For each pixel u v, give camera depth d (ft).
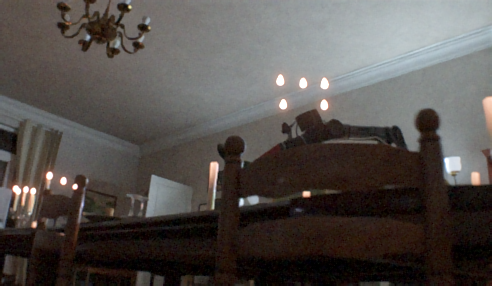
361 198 1.983
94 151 25.850
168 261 6.108
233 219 2.184
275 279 4.088
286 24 14.320
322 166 1.911
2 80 19.790
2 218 19.849
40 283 6.226
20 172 21.348
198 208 21.995
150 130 25.009
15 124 22.298
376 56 15.709
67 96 21.168
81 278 23.174
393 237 1.692
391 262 2.645
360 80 16.945
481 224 2.307
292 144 4.063
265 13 13.832
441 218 1.651
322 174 1.896
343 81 17.380
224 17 14.199
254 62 16.876
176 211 21.686
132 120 23.699
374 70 16.359
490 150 11.555
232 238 2.146
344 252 1.718
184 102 20.941
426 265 1.634
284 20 14.115
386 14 13.277
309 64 16.695
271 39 15.253
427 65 14.984
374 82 16.541
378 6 12.944
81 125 24.974
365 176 1.821
